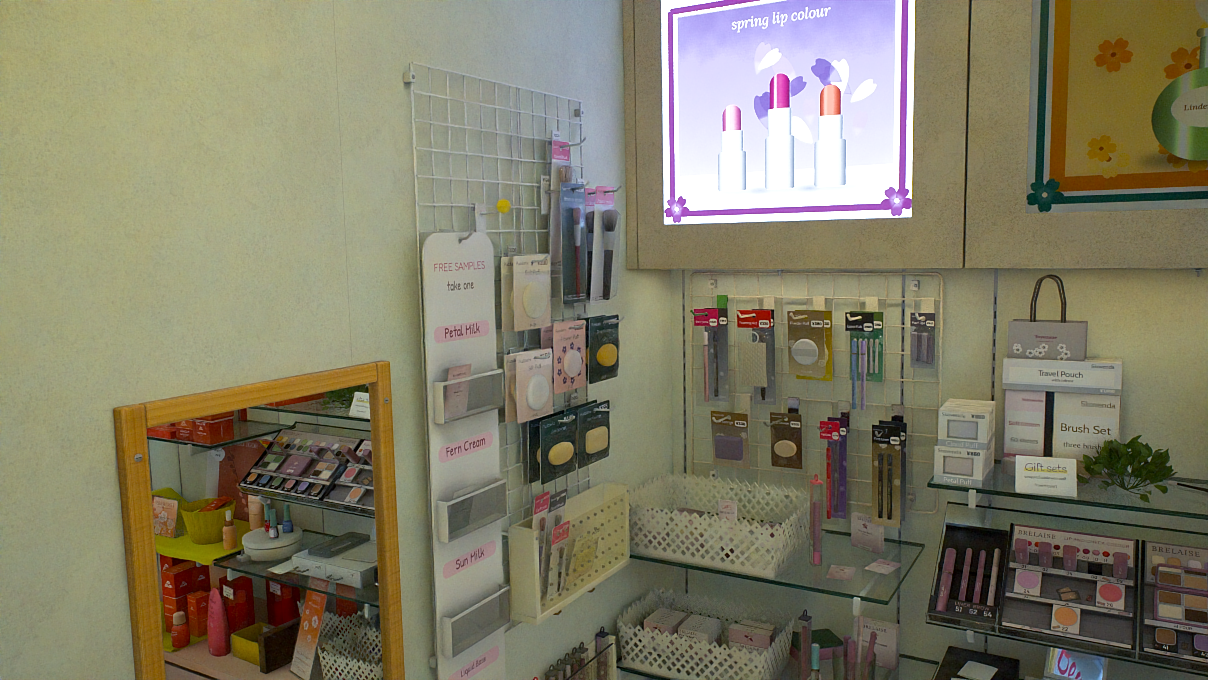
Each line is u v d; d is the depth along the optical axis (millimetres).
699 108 1621
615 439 1714
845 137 1495
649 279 1810
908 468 1684
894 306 1665
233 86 960
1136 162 1290
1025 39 1340
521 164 1398
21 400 787
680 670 1662
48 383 807
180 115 908
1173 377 1453
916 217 1446
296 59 1031
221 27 945
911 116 1439
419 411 1233
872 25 1454
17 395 784
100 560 854
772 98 1551
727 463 1766
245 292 983
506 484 1415
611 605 1725
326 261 1080
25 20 778
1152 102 1273
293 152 1032
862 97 1474
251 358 993
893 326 1652
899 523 1599
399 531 1208
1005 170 1373
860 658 1561
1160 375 1462
